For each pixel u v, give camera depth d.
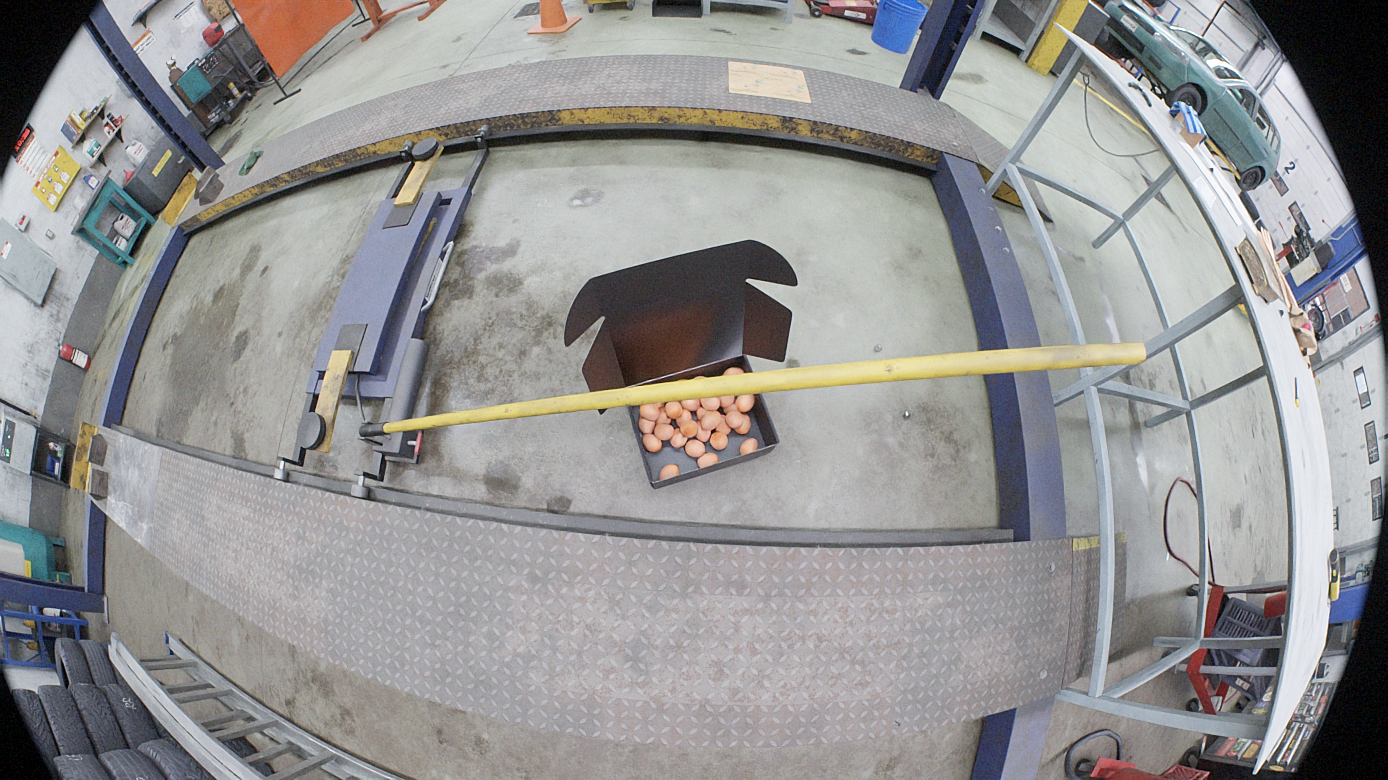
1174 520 1.027
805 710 0.804
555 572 0.898
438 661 0.832
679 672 0.836
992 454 1.136
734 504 1.110
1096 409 0.893
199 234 1.577
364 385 1.140
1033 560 0.875
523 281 1.305
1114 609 0.916
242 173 1.436
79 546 0.932
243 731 0.676
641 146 1.483
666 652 0.849
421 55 1.908
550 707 0.810
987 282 1.144
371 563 0.893
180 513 0.904
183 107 1.644
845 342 1.237
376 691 0.946
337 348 1.109
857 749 0.909
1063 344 1.250
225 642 0.936
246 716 0.829
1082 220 1.471
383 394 1.125
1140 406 1.178
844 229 1.362
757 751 0.922
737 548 0.911
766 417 1.063
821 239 1.347
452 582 0.887
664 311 0.903
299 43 1.827
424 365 1.149
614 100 1.341
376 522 0.923
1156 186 0.890
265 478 0.950
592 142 1.498
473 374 1.218
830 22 1.930
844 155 1.482
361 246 1.296
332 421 1.028
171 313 1.394
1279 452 1.058
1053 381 1.205
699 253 0.794
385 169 1.526
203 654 0.904
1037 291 1.315
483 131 1.375
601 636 0.859
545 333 1.251
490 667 0.833
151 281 1.310
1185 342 1.287
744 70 1.407
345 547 0.902
